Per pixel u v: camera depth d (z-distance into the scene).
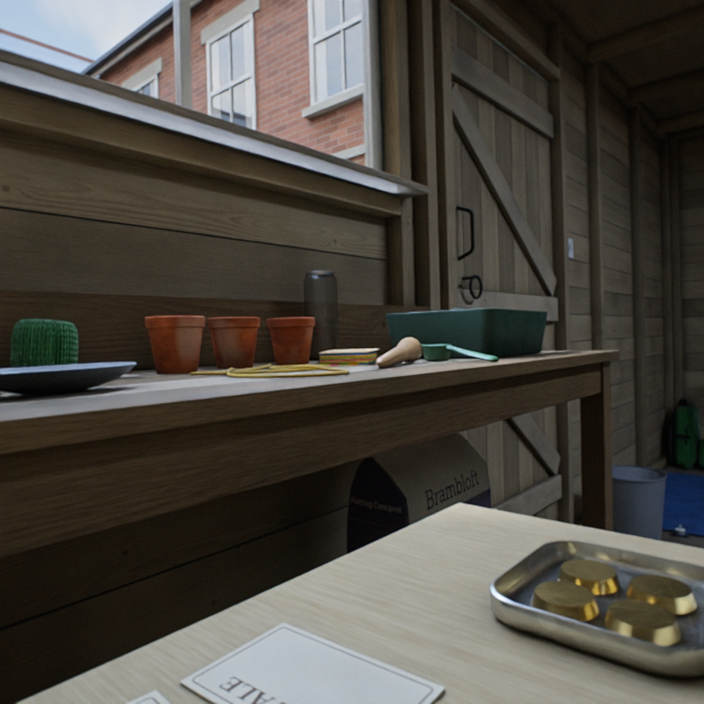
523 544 0.375
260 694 0.220
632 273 3.225
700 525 2.460
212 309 0.990
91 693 0.225
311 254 1.274
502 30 1.910
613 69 2.808
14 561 0.810
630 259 3.198
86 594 0.887
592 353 1.069
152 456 0.407
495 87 1.916
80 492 0.368
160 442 0.412
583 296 2.604
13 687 0.805
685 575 0.302
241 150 1.056
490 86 1.888
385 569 0.341
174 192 1.014
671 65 2.773
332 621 0.280
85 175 0.893
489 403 0.793
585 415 1.183
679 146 3.764
